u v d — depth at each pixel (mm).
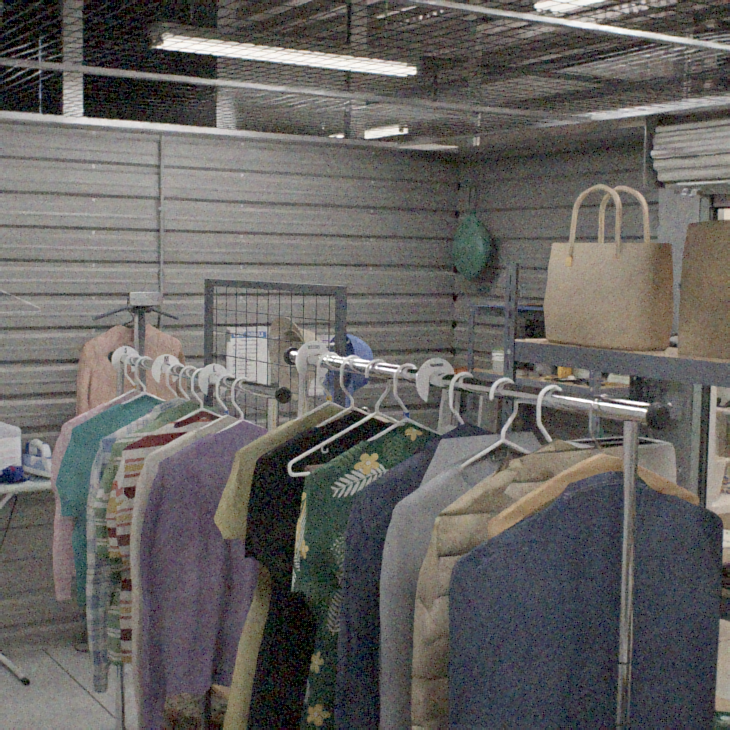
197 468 3027
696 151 4755
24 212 5406
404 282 6509
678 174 4894
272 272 6090
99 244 5602
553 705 1892
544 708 1882
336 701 2167
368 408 6472
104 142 5576
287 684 2550
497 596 1816
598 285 2465
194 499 3035
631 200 5504
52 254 5489
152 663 3016
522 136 9104
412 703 1946
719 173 4710
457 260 6337
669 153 4875
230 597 3118
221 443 3055
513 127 5578
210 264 5924
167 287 5796
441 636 1928
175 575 3018
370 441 2354
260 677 2524
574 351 2495
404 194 6466
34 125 5415
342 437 2569
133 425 3389
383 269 6456
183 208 5808
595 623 1923
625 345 2405
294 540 2525
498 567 1815
